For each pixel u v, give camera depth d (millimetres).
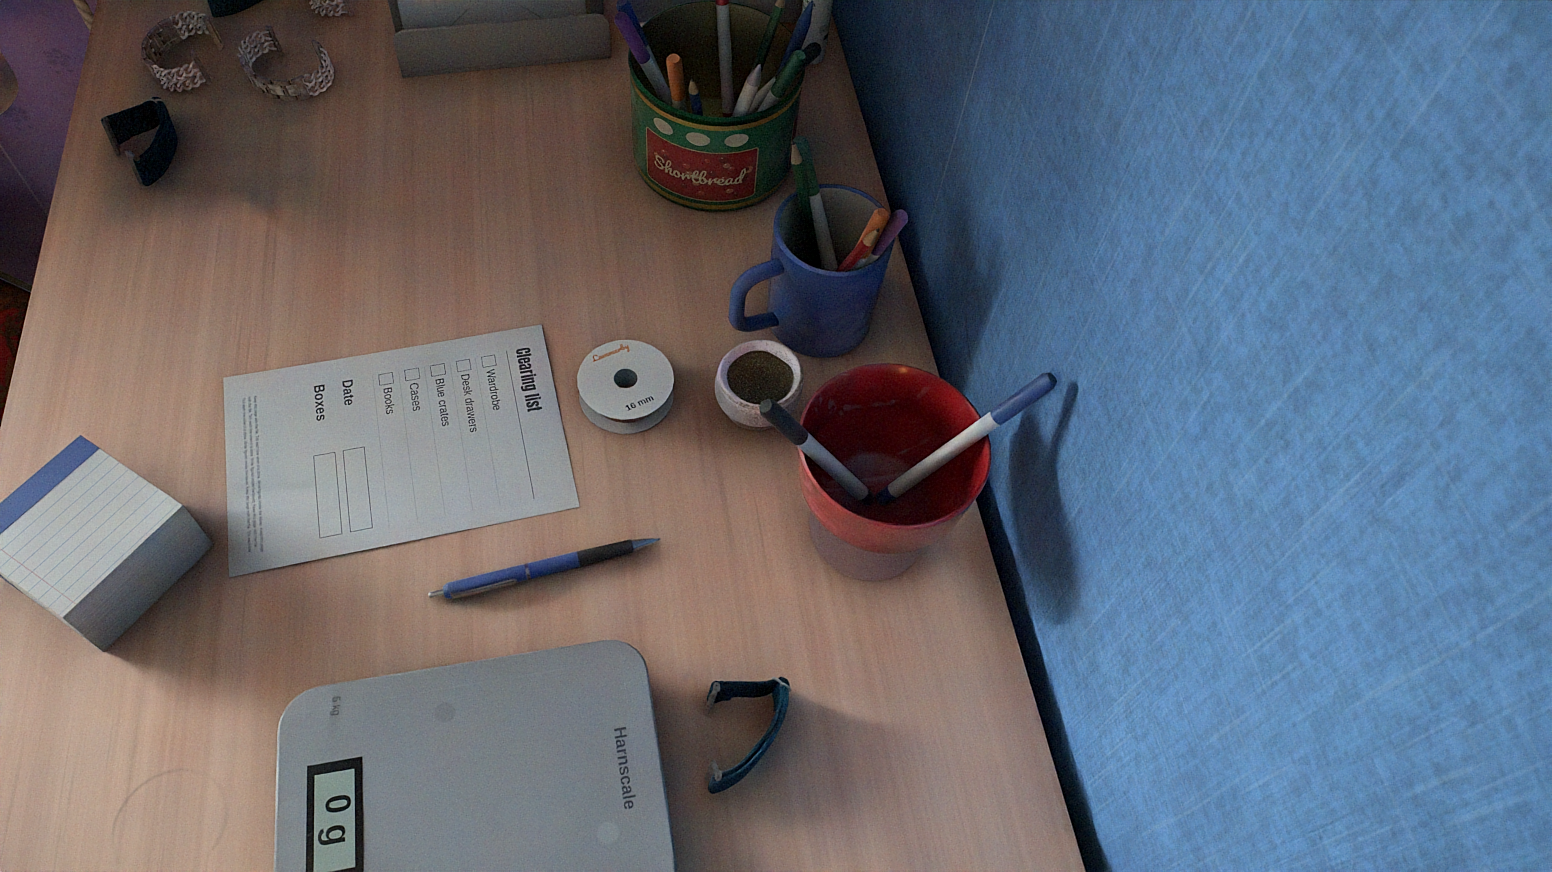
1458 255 328
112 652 634
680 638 666
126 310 759
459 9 885
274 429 717
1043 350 637
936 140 786
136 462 699
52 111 1112
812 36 922
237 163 837
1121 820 597
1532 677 316
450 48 886
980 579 702
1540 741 316
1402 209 348
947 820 621
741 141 789
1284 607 431
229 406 724
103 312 756
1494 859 338
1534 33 295
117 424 712
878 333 799
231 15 922
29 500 623
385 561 677
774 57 854
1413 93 339
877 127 933
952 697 659
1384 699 379
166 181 822
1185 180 470
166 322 756
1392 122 349
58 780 596
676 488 719
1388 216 354
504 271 802
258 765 608
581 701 616
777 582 690
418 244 809
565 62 924
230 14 917
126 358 739
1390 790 381
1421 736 363
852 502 683
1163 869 554
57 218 796
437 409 735
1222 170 443
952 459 673
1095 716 616
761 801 619
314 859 562
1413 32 336
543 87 906
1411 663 365
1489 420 322
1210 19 440
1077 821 657
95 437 706
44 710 614
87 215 799
